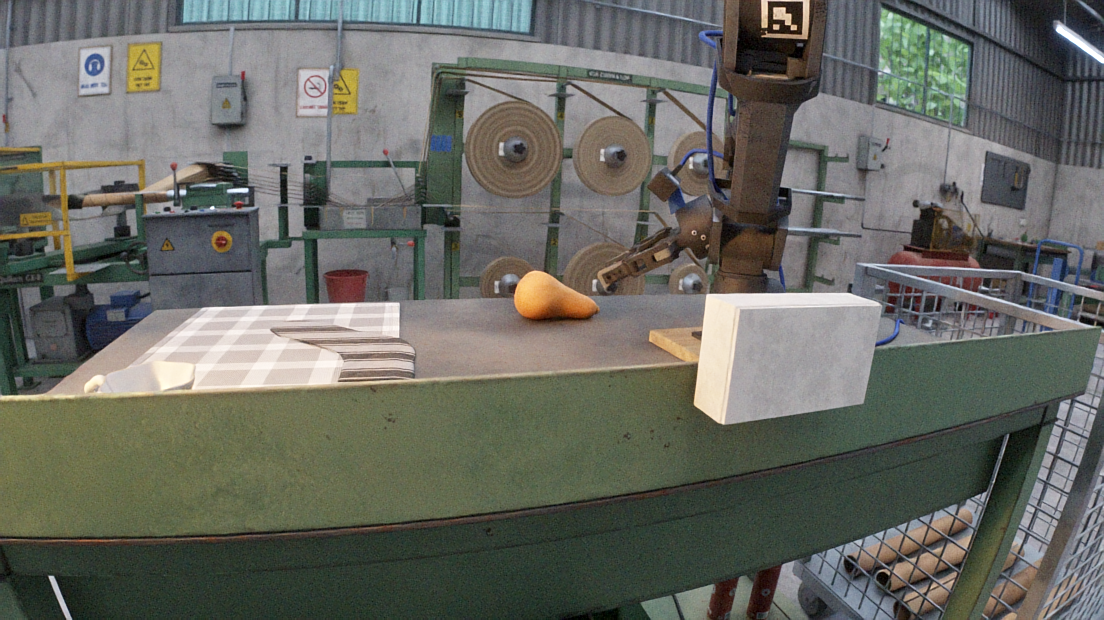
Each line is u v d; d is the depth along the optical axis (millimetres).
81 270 1867
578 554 461
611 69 3917
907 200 5239
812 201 4820
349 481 306
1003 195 5790
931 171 5269
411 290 3874
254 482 286
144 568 294
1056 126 5973
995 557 671
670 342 683
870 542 1401
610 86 3950
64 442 242
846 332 349
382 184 3617
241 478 283
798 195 4751
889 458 501
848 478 485
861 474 491
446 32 3465
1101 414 657
